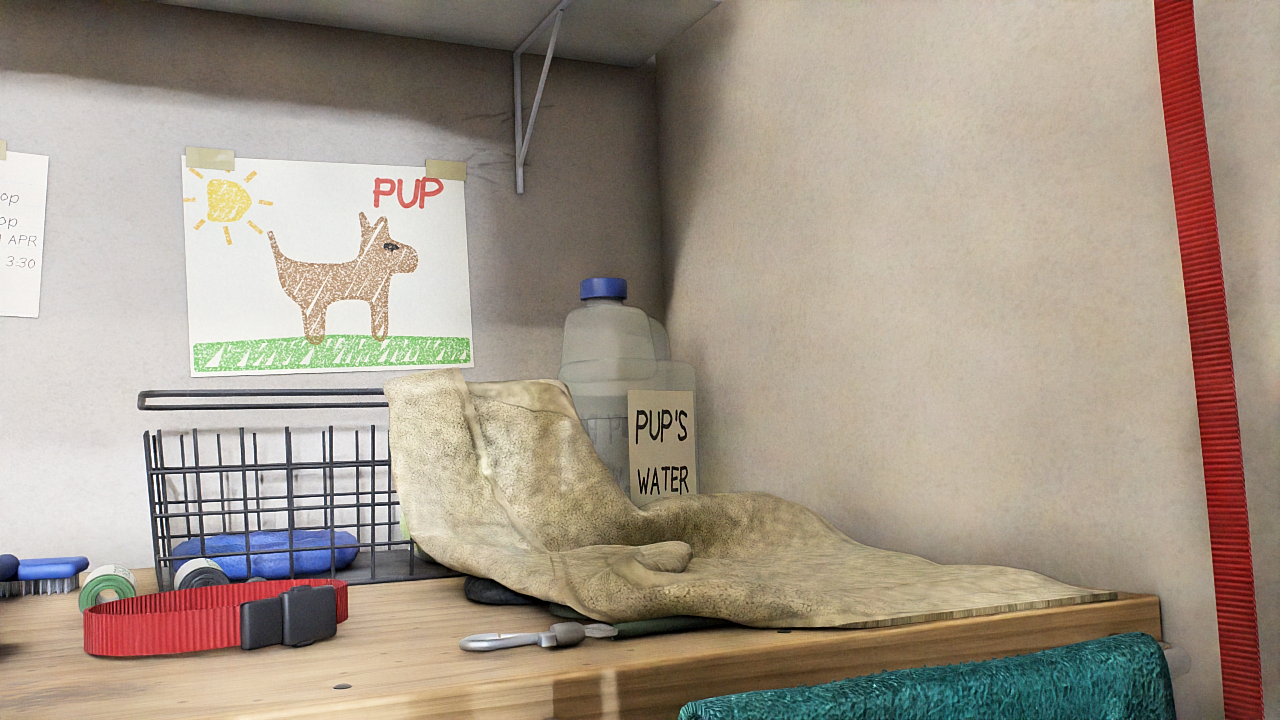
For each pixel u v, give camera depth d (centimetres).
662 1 105.4
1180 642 62.6
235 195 104.0
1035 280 72.7
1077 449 69.4
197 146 102.9
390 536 103.0
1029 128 73.1
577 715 47.2
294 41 107.6
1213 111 60.7
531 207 117.4
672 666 49.3
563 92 120.0
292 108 107.1
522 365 115.6
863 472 89.8
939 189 81.3
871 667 54.1
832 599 57.1
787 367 100.2
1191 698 62.0
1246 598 53.6
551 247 118.1
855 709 46.1
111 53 100.2
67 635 61.8
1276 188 57.3
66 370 96.8
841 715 45.6
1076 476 69.5
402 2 103.7
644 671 48.7
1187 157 56.3
